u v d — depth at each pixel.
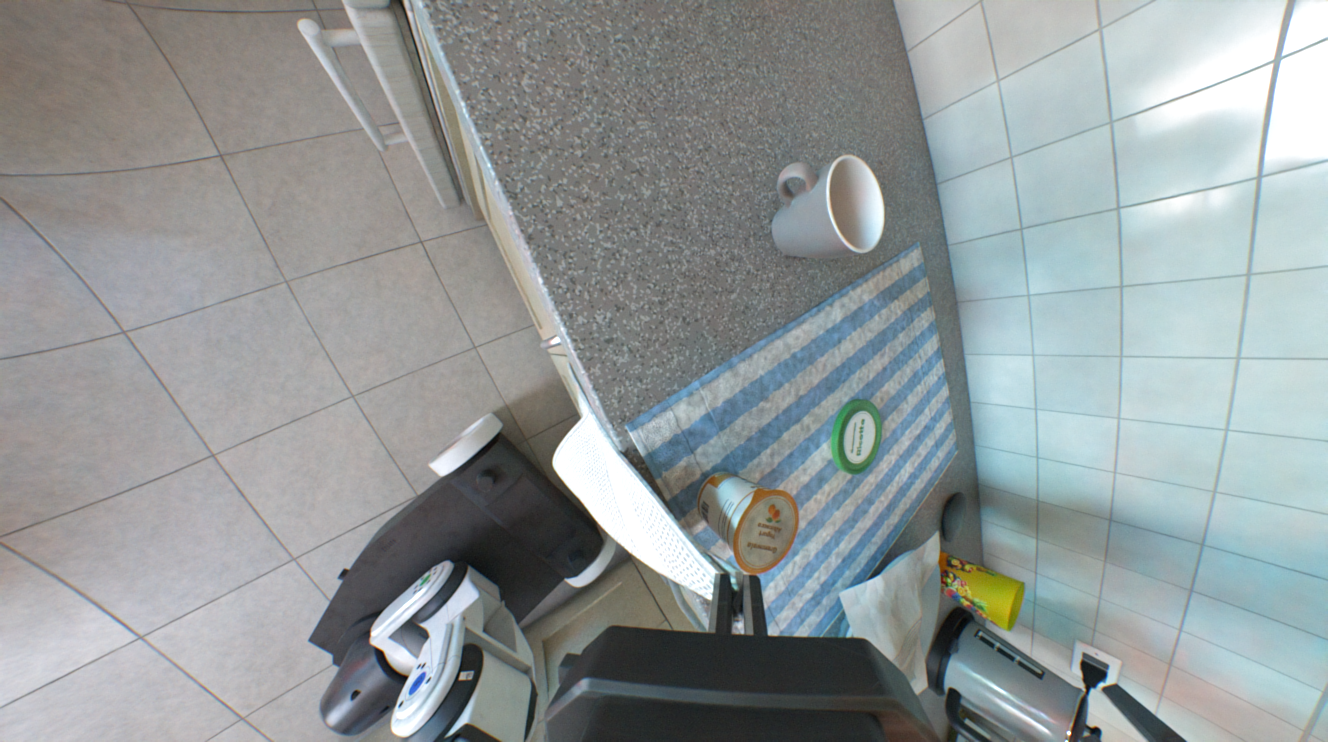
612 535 0.302
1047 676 0.472
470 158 0.571
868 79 0.390
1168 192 0.298
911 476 0.474
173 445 0.620
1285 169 0.238
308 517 0.754
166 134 0.588
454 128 0.526
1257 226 0.259
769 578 0.333
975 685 0.512
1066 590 0.555
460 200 0.847
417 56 0.409
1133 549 0.444
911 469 0.473
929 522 0.526
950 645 0.536
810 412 0.350
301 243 0.728
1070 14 0.298
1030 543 0.585
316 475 0.762
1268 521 0.318
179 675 0.625
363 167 0.780
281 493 0.725
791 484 0.341
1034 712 0.445
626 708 0.082
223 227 0.649
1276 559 0.323
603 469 0.321
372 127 0.516
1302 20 0.214
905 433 0.457
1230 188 0.264
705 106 0.273
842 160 0.248
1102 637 0.525
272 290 0.704
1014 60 0.352
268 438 0.711
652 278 0.257
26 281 0.517
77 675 0.561
